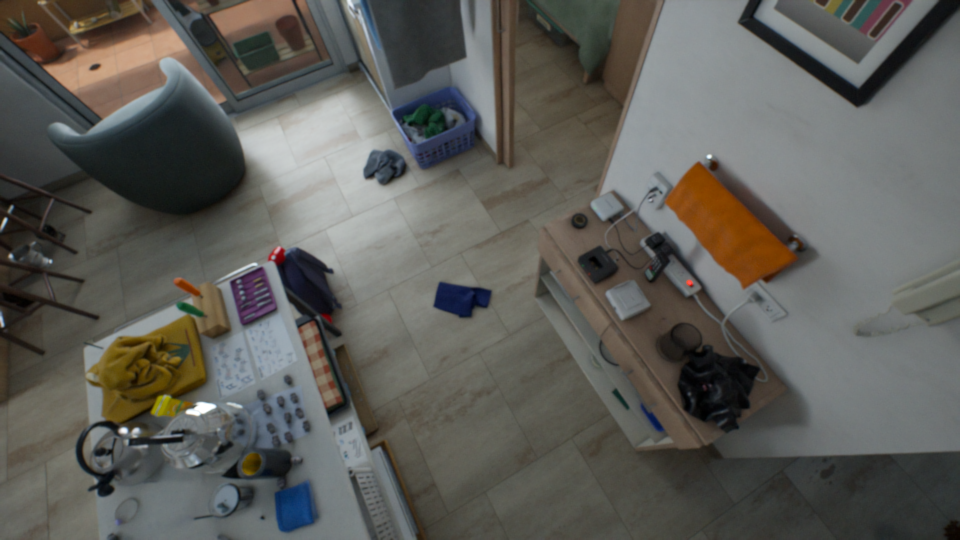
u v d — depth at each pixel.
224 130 2.393
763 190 0.974
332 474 1.198
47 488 1.913
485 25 1.895
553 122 2.827
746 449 1.575
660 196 1.296
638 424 1.831
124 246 2.531
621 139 1.380
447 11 1.853
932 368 0.807
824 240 0.893
